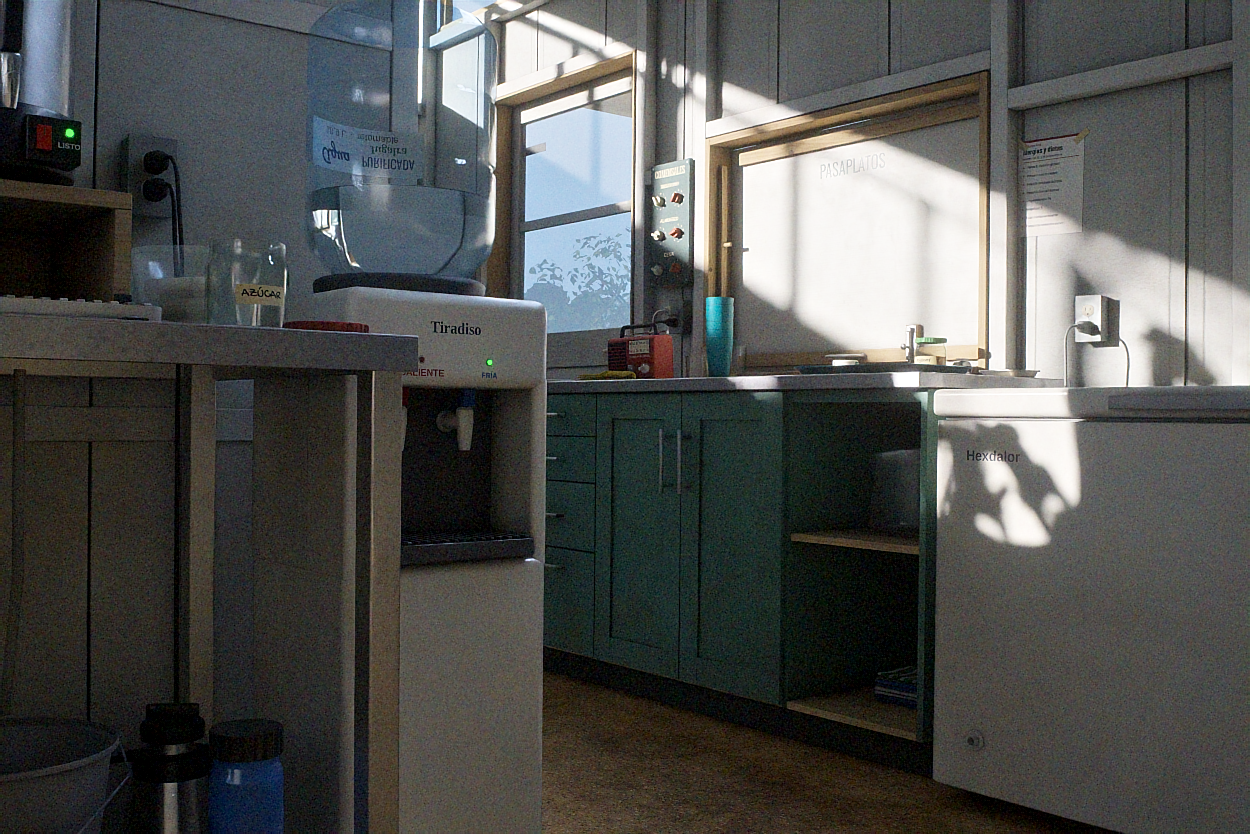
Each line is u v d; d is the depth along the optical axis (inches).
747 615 122.23
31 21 54.02
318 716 63.09
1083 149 121.48
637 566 135.52
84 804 51.40
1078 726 91.02
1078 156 121.91
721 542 125.23
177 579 65.57
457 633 64.71
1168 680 85.67
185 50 72.12
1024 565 94.79
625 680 140.69
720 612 125.24
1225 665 82.55
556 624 146.60
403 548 62.07
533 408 68.02
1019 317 127.11
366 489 53.26
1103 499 89.71
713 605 126.05
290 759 65.74
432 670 63.78
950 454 100.24
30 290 64.57
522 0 194.88
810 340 151.96
